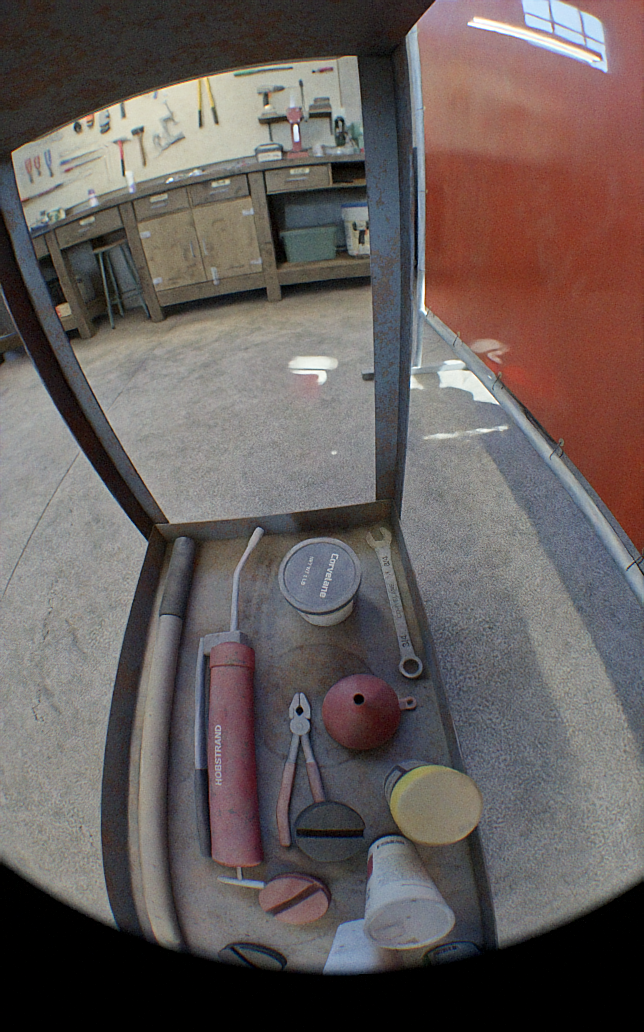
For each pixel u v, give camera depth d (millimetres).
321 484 860
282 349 1548
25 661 458
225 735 276
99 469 407
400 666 369
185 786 250
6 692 386
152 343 1837
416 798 142
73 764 312
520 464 844
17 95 100
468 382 1191
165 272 1972
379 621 433
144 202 1678
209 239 1891
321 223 2495
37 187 1848
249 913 104
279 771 276
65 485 913
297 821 208
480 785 311
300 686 366
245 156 2083
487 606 561
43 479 941
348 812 217
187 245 1891
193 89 1694
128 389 1395
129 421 1179
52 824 185
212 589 487
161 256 1905
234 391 1277
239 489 866
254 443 1014
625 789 215
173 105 1743
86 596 611
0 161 186
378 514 562
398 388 416
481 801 131
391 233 304
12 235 239
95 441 406
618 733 306
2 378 1843
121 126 1751
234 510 810
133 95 208
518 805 267
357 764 281
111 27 82
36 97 117
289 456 955
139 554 710
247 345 1630
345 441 987
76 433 367
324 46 173
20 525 775
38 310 296
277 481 880
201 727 304
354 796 249
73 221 1651
